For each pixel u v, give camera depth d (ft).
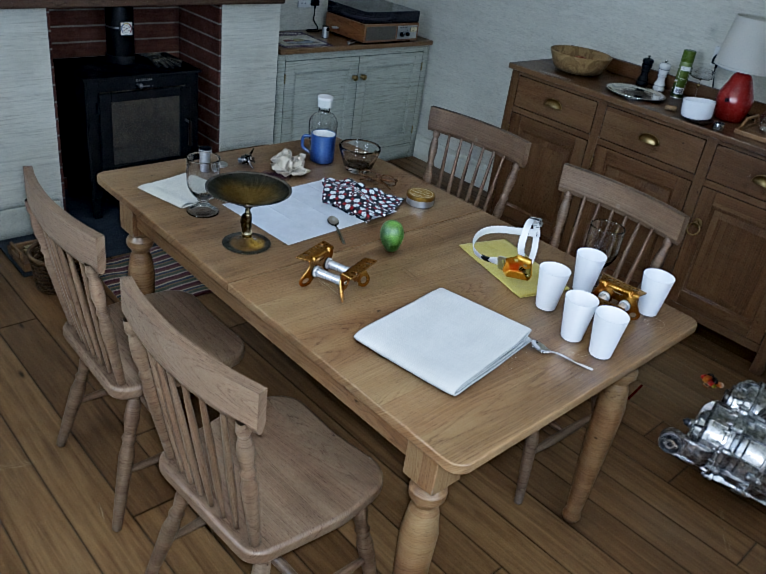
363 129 14.830
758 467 7.481
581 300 5.606
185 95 11.581
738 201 9.753
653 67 11.720
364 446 7.934
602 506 7.588
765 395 8.280
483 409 4.734
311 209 7.066
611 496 7.731
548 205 12.057
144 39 12.198
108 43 11.214
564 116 11.398
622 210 7.419
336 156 8.417
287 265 6.064
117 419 7.803
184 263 6.586
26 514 6.584
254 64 12.310
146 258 7.457
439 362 5.025
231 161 7.885
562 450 8.275
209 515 4.987
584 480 7.005
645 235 10.901
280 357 9.132
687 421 8.063
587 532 7.252
